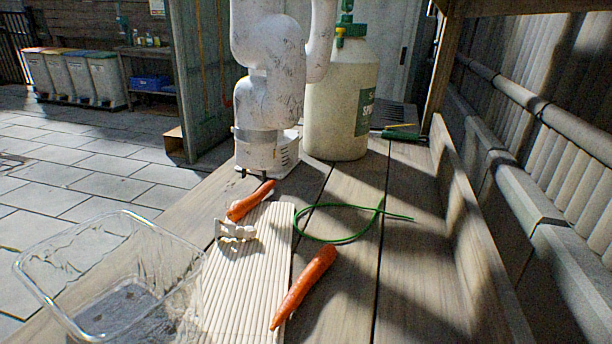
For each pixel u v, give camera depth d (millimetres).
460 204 509
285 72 453
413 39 1821
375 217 595
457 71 1818
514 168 817
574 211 574
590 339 427
